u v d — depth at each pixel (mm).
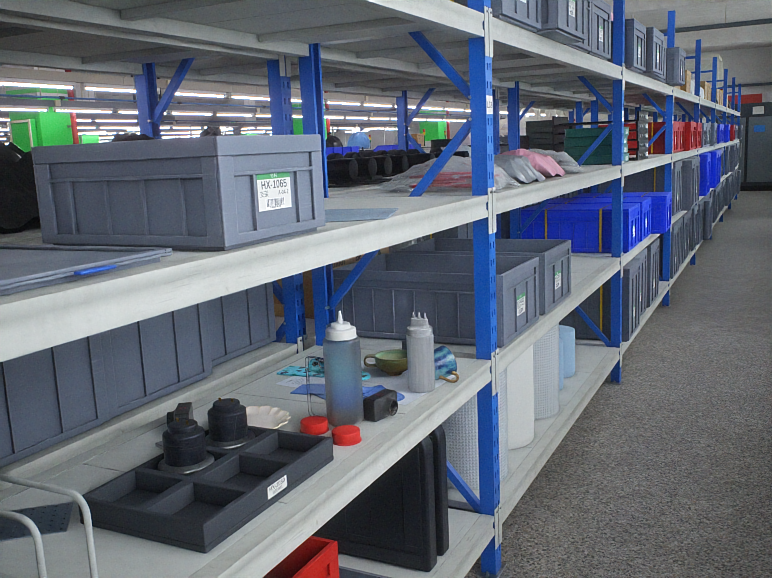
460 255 2843
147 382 2034
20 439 1684
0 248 1274
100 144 1274
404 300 2548
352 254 1523
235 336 2447
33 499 1491
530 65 3388
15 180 1799
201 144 1183
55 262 1067
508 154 3059
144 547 1288
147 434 1814
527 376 2888
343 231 1488
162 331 2076
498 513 2416
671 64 5422
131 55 2359
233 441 1601
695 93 7654
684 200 6473
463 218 2052
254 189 1256
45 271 939
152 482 1463
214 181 1184
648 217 4934
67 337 916
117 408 1934
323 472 1555
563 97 5610
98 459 1676
